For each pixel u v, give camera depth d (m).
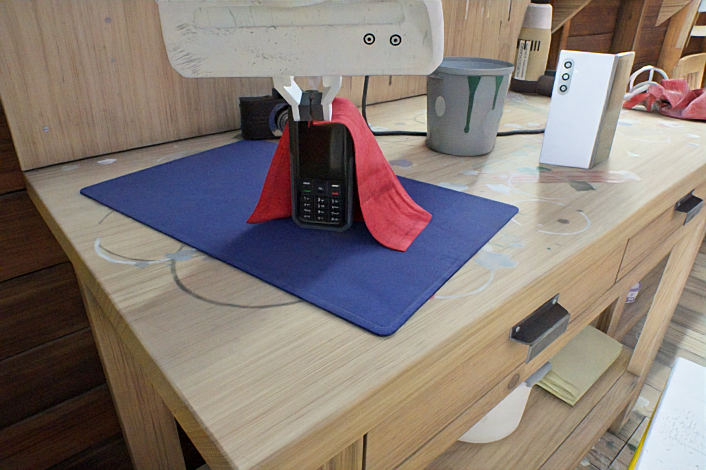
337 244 0.459
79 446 0.945
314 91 0.770
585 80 0.620
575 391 1.147
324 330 0.350
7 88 0.580
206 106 0.761
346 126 0.403
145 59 0.676
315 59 0.344
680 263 1.092
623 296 1.454
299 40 0.334
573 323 0.639
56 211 0.522
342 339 0.341
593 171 0.660
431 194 0.572
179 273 0.415
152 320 0.358
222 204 0.538
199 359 0.322
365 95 0.765
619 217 0.529
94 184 0.585
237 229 0.484
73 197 0.556
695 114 0.929
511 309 0.400
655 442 0.307
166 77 0.704
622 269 0.710
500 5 1.157
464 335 0.359
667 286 1.129
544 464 1.015
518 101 1.047
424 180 0.620
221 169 0.637
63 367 0.866
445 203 0.549
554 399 1.179
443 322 0.360
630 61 0.635
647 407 1.435
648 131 0.856
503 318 0.396
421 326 0.356
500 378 0.530
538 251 0.459
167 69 0.701
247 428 0.273
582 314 0.652
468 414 0.505
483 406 0.526
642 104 1.023
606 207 0.553
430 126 0.723
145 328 0.349
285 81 0.368
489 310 0.375
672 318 1.828
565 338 0.640
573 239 0.482
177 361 0.320
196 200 0.546
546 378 1.199
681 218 0.870
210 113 0.770
